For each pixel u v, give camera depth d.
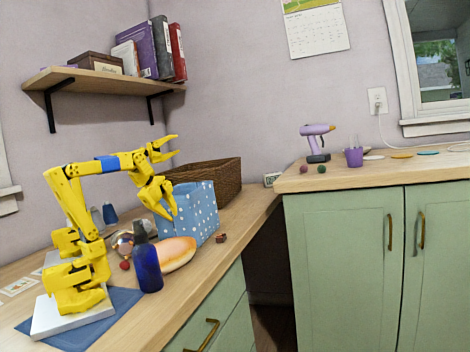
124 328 0.382
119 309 0.435
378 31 1.077
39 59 0.845
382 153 1.030
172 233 0.688
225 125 1.439
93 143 1.081
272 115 1.338
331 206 0.763
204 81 1.432
